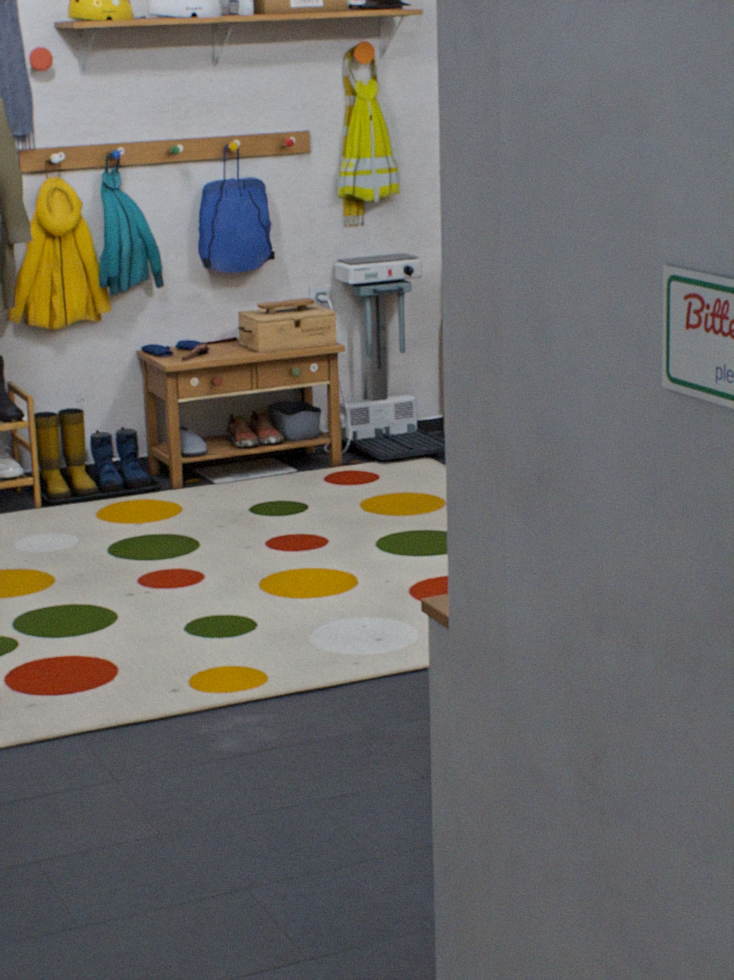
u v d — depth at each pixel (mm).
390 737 4437
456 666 2445
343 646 5035
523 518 2129
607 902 2080
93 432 6808
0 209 6112
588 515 2001
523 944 2277
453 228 2283
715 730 1843
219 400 6981
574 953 2165
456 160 2252
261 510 6351
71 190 6498
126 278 6602
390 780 4200
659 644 1912
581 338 1964
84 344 6719
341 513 6286
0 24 6300
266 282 6951
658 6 1759
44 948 3513
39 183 6522
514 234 2058
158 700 4696
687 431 1814
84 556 5901
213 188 6704
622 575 1957
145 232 6605
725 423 1757
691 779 1894
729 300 1719
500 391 2227
